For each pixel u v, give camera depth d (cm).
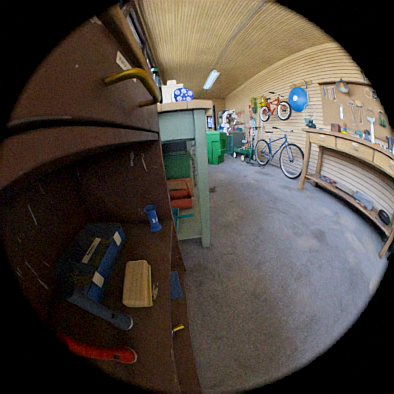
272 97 203.7
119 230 32.1
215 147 274.3
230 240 82.2
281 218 95.7
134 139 15.0
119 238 30.1
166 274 24.4
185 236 73.7
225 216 108.6
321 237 63.1
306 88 101.5
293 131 180.5
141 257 28.7
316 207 99.6
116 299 16.4
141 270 21.8
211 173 229.6
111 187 36.2
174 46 115.0
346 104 45.2
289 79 130.7
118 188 36.8
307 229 75.9
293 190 143.2
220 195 146.5
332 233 61.3
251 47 105.4
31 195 10.9
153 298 18.5
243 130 388.8
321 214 87.2
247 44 99.0
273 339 18.5
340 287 21.1
